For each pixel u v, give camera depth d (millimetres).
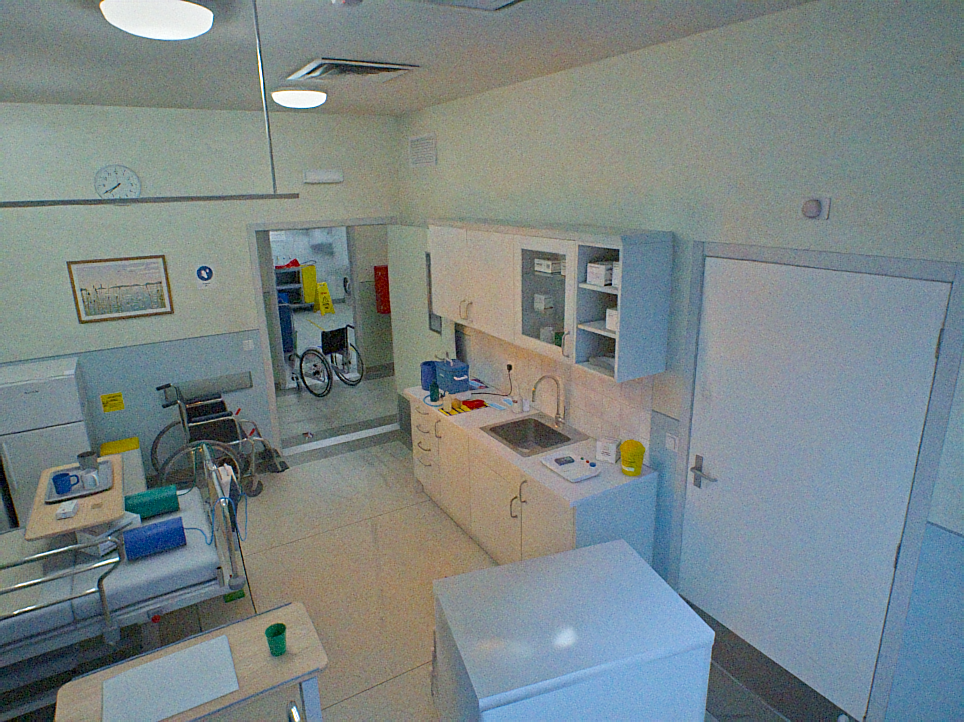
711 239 2662
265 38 2474
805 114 2217
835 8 2070
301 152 5013
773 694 2760
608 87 3053
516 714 1732
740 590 2833
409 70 3141
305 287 11881
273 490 4910
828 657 2489
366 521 4424
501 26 2373
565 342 3161
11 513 4274
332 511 4571
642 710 1893
